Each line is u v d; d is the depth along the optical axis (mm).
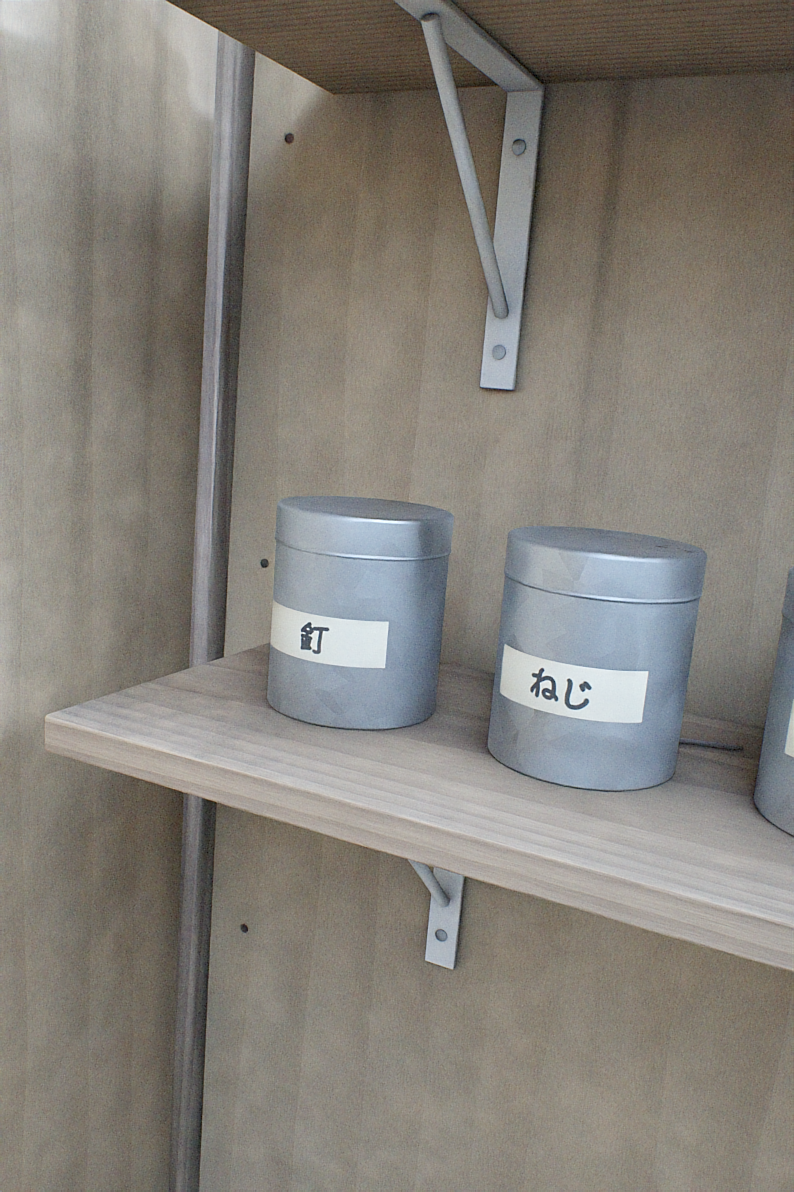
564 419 571
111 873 647
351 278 617
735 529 539
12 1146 604
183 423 640
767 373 521
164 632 657
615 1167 623
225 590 711
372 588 473
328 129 610
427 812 399
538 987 629
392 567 473
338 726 486
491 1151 661
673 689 438
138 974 690
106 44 532
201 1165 779
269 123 627
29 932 589
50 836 592
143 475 614
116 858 650
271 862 707
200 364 645
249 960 728
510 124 555
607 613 420
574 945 614
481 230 524
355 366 624
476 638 614
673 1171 606
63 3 503
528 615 437
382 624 477
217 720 484
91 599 592
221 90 639
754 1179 584
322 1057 711
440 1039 666
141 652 639
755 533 535
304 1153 731
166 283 605
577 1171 635
